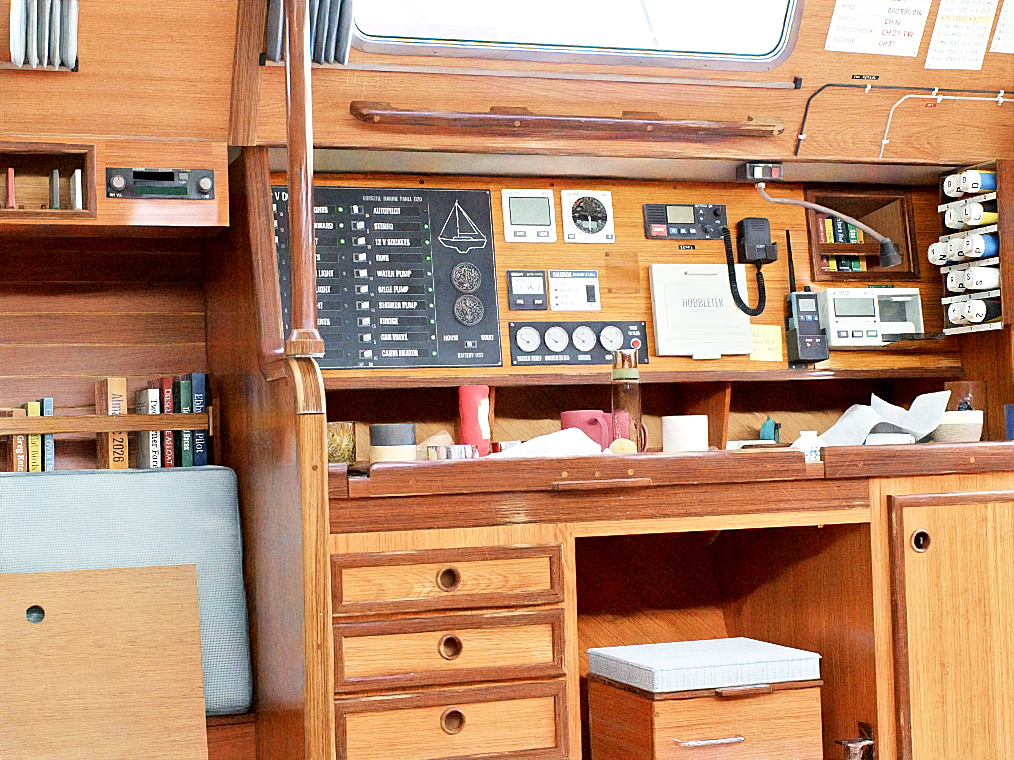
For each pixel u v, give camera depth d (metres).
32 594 2.851
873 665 3.046
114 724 2.833
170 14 2.799
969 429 3.172
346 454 3.109
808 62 3.205
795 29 3.157
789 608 3.336
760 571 3.448
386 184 3.292
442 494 2.787
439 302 3.284
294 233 2.613
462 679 2.764
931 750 3.054
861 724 3.079
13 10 2.650
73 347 3.335
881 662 3.043
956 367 3.633
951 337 3.653
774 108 3.231
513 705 2.798
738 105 3.204
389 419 3.538
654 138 3.184
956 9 3.244
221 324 3.273
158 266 3.426
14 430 3.069
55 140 2.829
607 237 3.410
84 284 3.364
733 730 3.004
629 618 3.545
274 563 2.828
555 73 3.046
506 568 2.804
